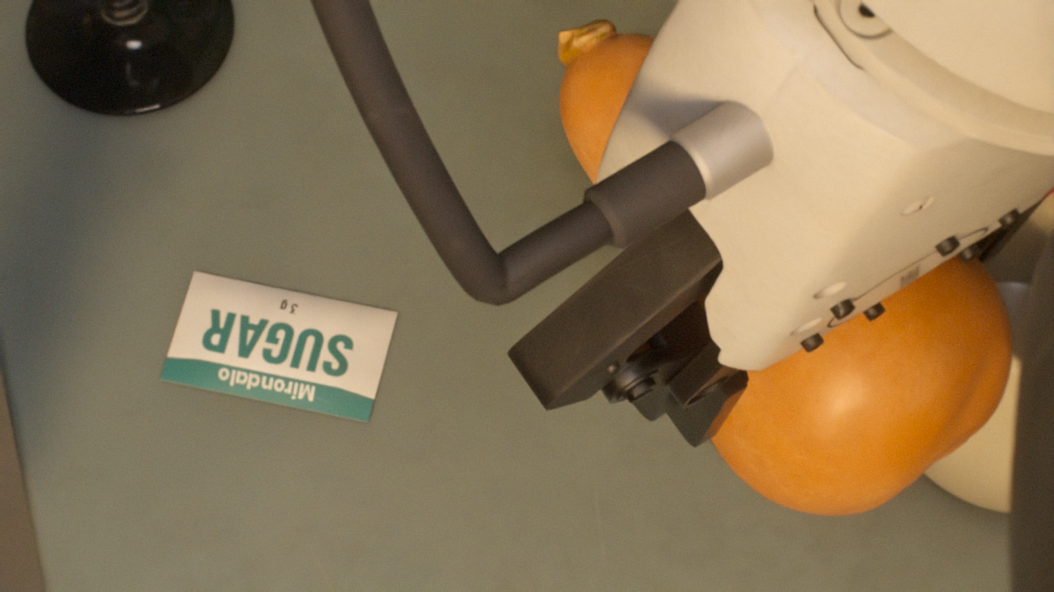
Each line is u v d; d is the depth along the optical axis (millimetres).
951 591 571
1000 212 329
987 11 235
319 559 571
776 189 297
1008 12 233
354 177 624
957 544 577
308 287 607
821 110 278
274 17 647
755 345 338
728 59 288
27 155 624
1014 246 585
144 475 581
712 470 585
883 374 406
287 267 610
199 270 609
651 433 590
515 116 634
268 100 634
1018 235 579
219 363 592
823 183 288
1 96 633
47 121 630
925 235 311
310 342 595
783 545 576
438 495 580
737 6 282
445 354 599
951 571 574
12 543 945
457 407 592
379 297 606
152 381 593
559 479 583
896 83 273
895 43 273
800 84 279
